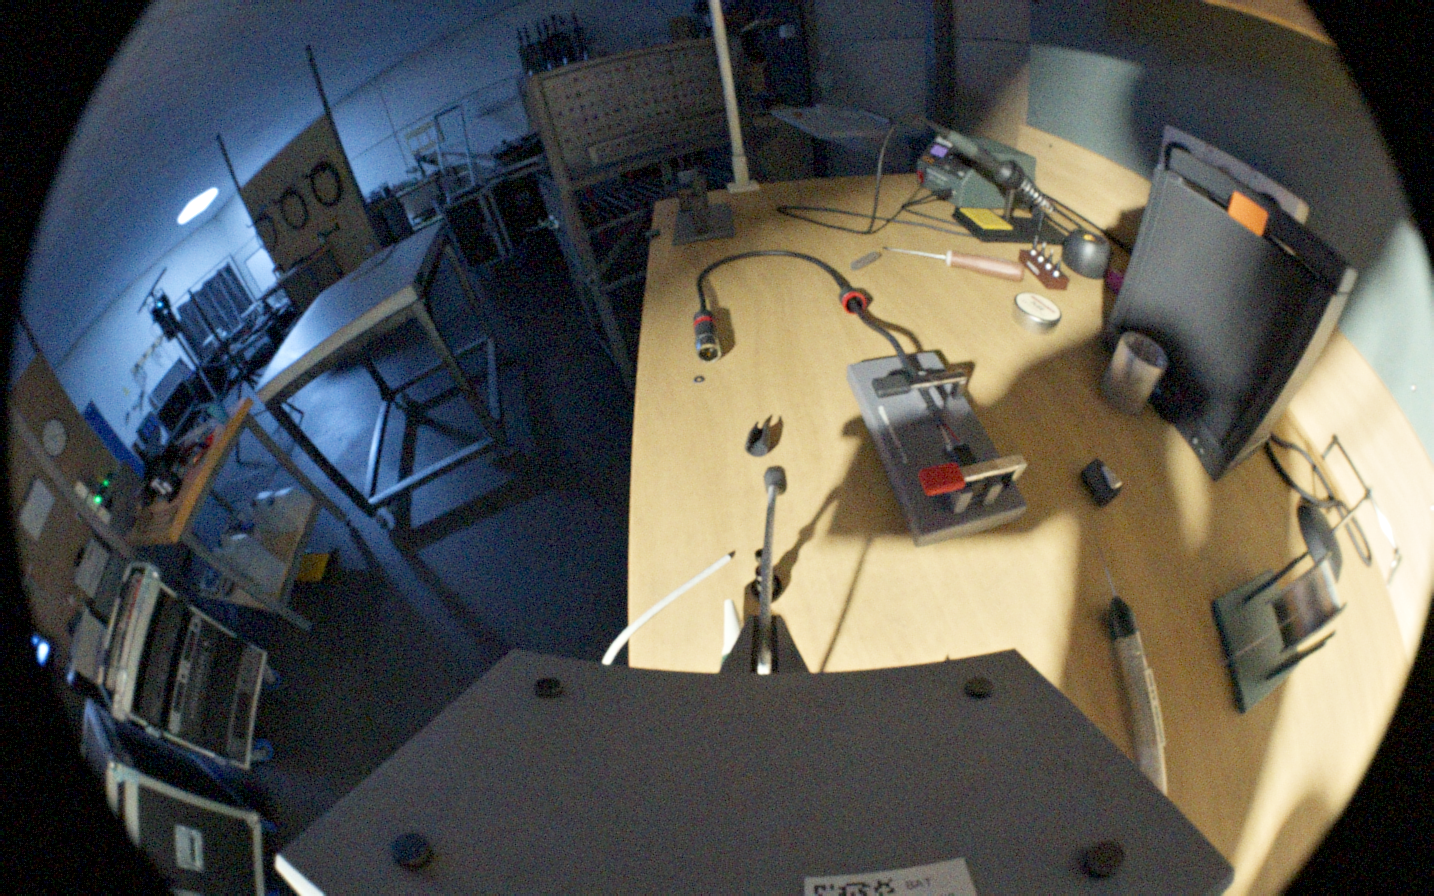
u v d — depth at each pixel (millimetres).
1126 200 404
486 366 2087
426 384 2097
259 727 765
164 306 1764
